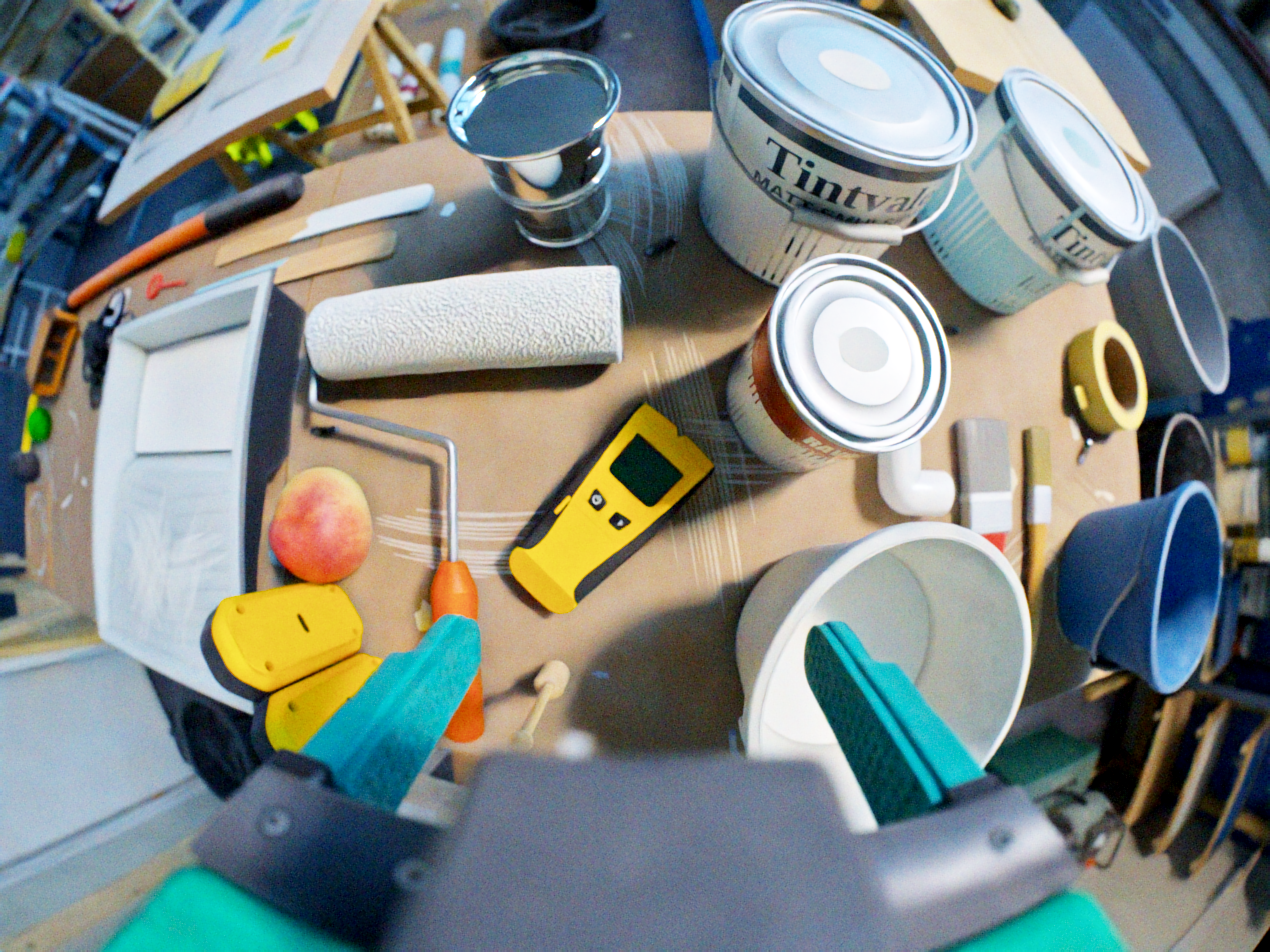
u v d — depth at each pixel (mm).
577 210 294
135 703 1101
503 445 328
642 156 342
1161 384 276
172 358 367
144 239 1518
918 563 231
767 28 178
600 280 266
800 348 201
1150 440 293
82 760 713
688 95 1217
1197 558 150
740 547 303
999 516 265
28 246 1146
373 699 84
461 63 1305
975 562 178
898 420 190
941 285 302
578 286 266
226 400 348
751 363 239
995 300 280
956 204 251
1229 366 448
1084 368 255
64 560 397
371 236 358
